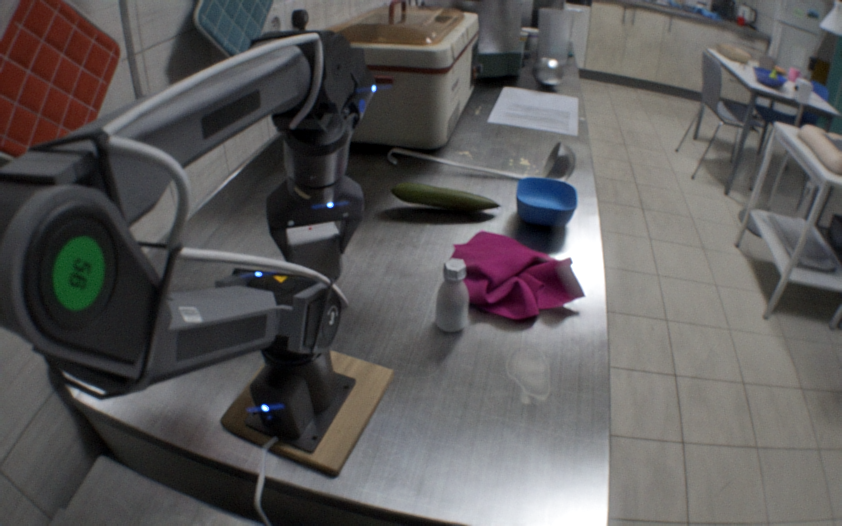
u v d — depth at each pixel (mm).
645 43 4080
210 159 750
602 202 2608
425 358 572
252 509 521
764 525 1132
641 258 2212
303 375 443
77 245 145
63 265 139
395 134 966
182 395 513
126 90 527
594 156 3076
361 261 714
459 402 523
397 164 956
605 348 583
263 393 427
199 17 560
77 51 387
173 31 583
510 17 1307
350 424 483
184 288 659
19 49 312
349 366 544
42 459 445
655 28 3963
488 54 1347
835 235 1996
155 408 494
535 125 1137
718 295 2003
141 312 186
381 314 629
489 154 1000
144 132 195
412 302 647
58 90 379
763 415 1471
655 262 2190
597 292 666
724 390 1579
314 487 436
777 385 1574
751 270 2153
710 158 3205
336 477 447
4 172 153
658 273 2124
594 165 2969
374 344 588
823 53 3900
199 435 473
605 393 529
